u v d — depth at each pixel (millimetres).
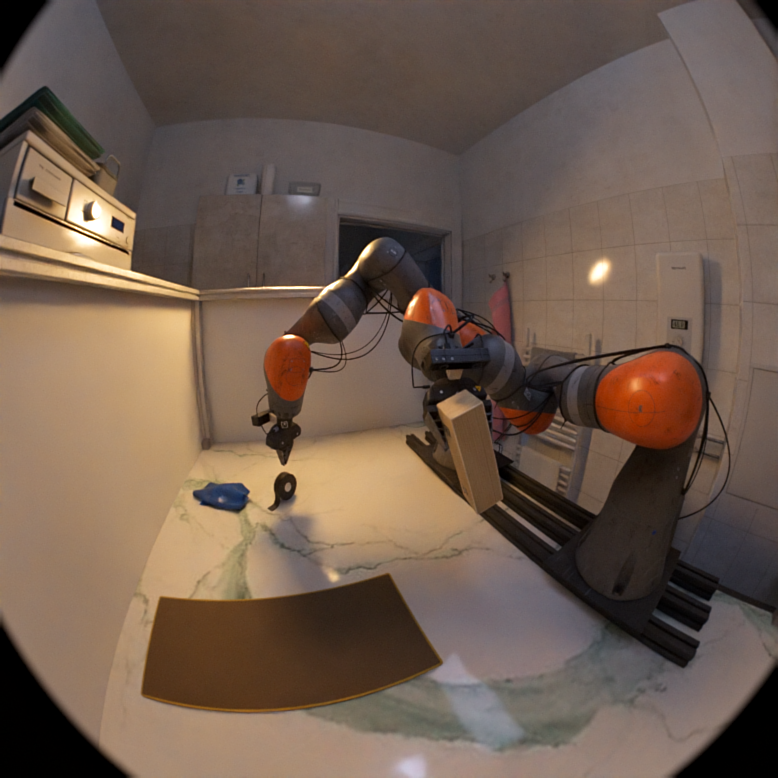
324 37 892
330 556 554
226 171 1443
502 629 345
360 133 1814
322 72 1162
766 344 305
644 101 667
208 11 480
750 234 321
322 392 1262
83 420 258
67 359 225
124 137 768
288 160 1622
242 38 742
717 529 392
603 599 304
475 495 440
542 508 645
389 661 297
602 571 338
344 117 1648
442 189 2161
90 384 295
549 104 1229
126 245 541
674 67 414
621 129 853
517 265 1725
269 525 628
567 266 1355
